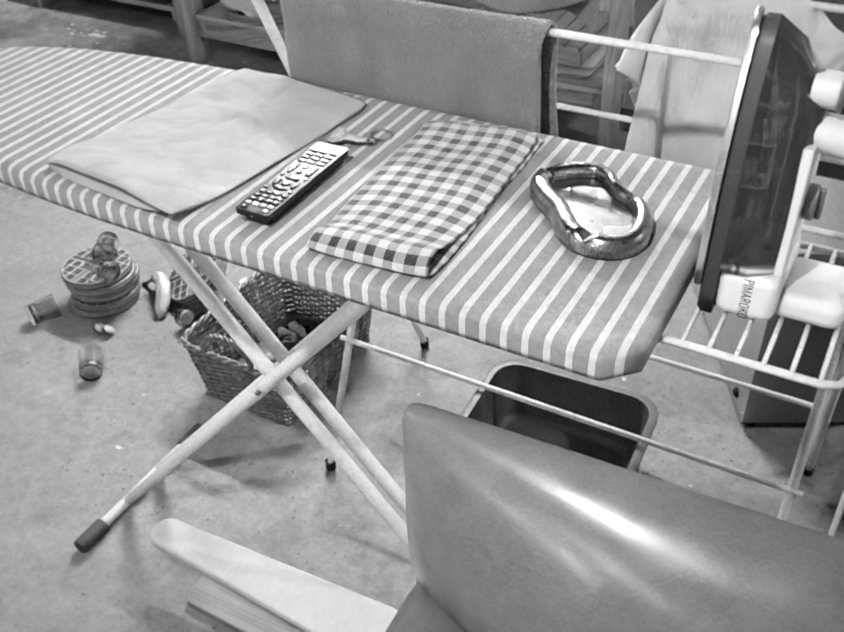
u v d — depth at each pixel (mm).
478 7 3387
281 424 2015
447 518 983
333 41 1264
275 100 1245
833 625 802
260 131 1177
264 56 3664
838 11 1145
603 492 903
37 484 1901
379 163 1112
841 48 1180
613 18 2656
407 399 2064
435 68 1208
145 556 1747
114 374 2167
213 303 1357
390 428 1994
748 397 1894
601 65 2988
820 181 1873
